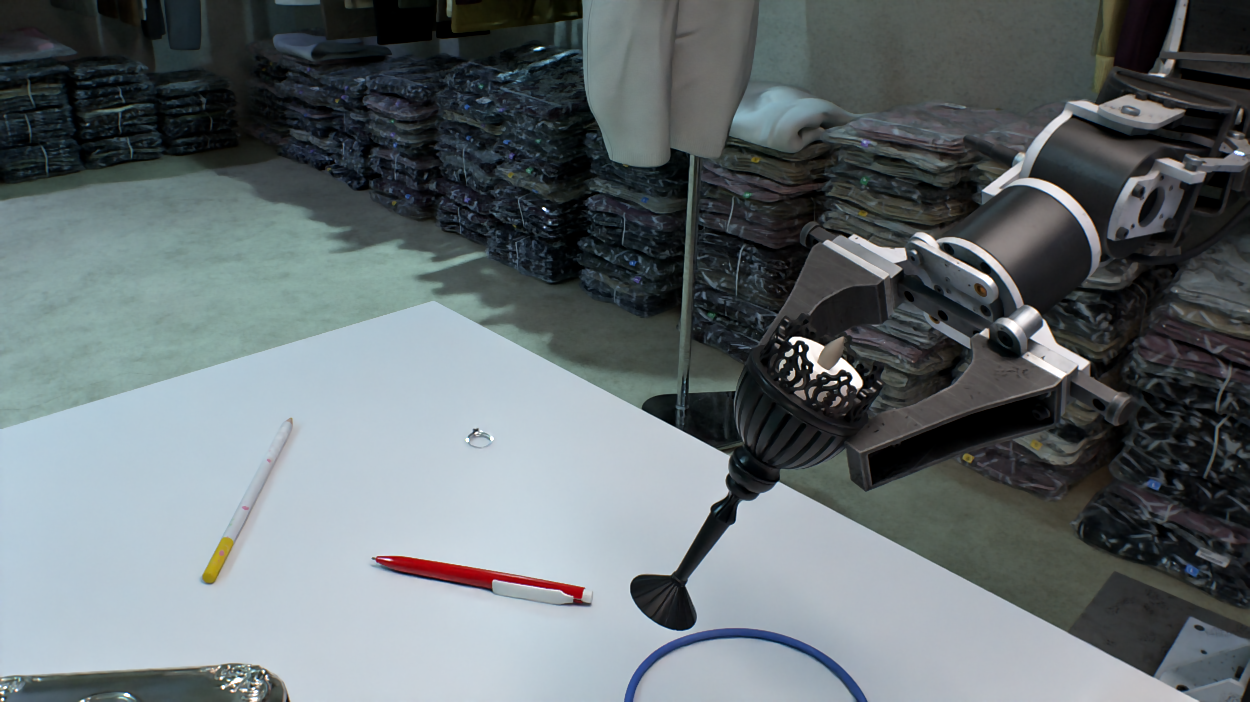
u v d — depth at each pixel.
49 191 3.625
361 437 0.800
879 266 0.487
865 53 2.561
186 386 0.865
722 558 0.676
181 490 0.727
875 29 2.522
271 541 0.678
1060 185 0.489
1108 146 0.478
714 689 0.569
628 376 2.464
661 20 1.776
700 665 0.586
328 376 0.889
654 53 1.799
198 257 3.084
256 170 3.907
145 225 3.327
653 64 1.808
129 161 3.981
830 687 0.573
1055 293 0.462
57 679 0.514
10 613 0.605
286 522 0.697
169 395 0.851
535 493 0.738
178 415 0.822
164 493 0.723
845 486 2.061
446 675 0.573
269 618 0.610
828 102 2.327
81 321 2.657
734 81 1.930
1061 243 0.457
